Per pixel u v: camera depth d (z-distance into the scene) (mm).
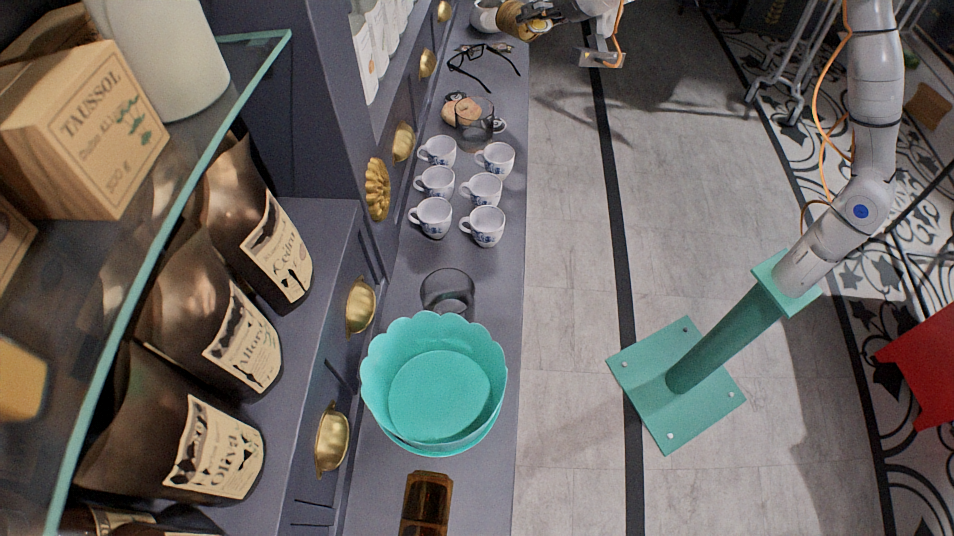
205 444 309
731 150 2111
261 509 379
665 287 1672
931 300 1624
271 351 423
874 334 1541
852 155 654
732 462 1310
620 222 1841
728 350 1103
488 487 603
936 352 1196
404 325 624
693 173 2008
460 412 660
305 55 397
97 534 265
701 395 1427
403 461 622
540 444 1367
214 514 372
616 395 1449
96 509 282
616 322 1595
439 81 1104
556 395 1453
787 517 1196
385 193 636
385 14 691
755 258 1748
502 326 739
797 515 1195
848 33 505
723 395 1424
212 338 331
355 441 623
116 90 226
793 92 2072
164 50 249
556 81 2380
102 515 283
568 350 1539
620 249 1767
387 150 735
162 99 276
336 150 509
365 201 598
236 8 349
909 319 1574
